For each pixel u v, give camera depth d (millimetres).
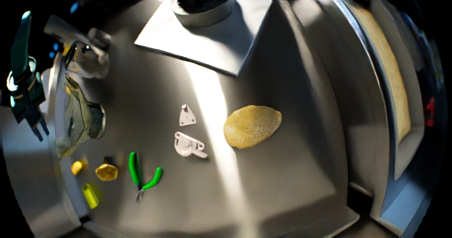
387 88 122
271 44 254
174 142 263
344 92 250
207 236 240
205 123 258
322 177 222
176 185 256
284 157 236
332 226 169
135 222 263
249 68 256
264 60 254
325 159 225
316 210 216
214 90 261
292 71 246
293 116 240
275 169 237
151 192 262
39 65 745
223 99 257
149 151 268
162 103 272
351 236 136
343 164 217
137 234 260
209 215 244
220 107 257
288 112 242
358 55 158
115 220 272
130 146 276
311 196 222
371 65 134
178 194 254
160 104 272
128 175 272
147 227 258
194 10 217
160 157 264
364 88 179
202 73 266
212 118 257
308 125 235
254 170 241
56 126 307
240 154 247
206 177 251
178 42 264
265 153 241
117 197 274
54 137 280
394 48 156
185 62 272
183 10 220
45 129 104
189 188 253
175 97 269
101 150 289
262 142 244
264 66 253
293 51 248
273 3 261
